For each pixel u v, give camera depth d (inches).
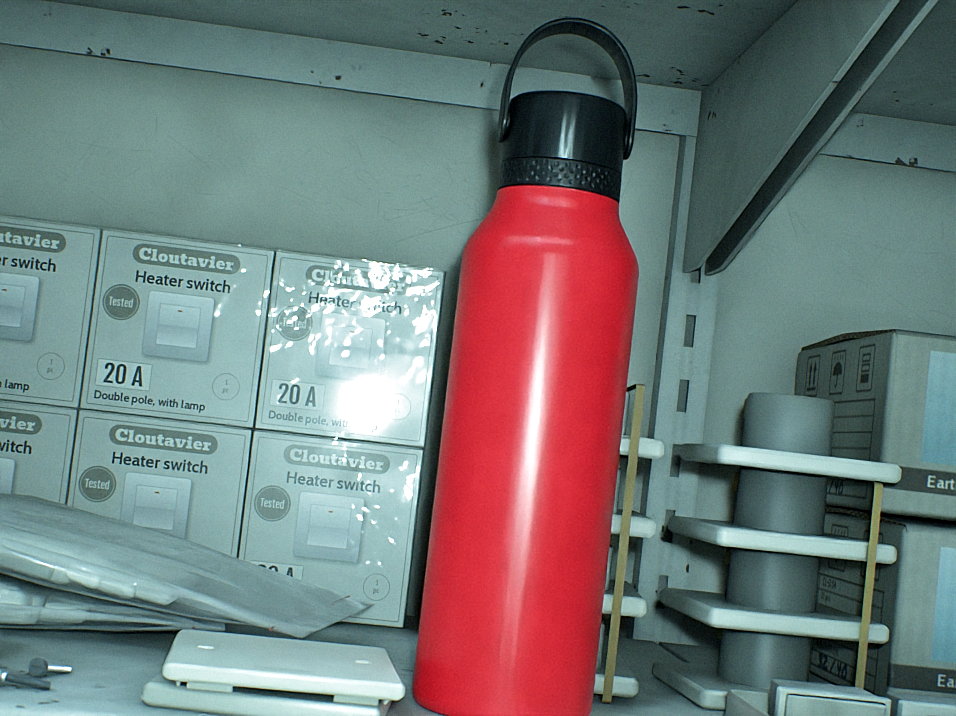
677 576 34.32
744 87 30.71
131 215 34.34
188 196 34.49
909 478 27.62
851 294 35.84
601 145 22.53
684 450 28.24
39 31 33.53
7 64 34.26
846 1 24.41
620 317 22.30
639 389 24.79
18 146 34.19
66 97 34.34
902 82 32.18
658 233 35.47
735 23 29.35
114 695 20.48
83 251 30.95
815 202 35.87
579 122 22.40
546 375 21.68
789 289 35.70
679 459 35.24
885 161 35.21
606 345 22.07
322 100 34.89
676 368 34.57
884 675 27.39
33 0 33.55
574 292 21.80
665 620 34.24
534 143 22.49
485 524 21.67
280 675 19.88
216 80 34.68
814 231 35.83
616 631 24.54
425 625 22.34
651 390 35.27
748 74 30.50
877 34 24.29
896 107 34.31
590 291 21.89
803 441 26.44
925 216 36.11
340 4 31.18
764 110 28.86
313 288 31.35
